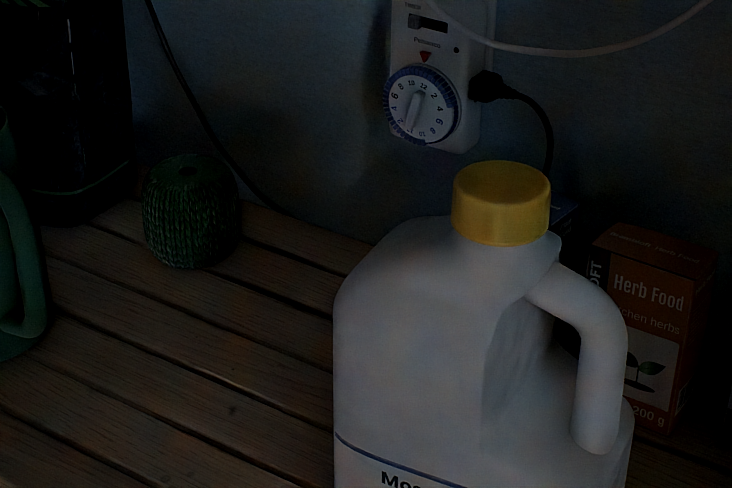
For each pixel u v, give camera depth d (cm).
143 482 80.2
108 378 88.0
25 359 89.6
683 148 89.0
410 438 64.4
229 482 79.3
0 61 97.2
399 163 103.8
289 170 111.0
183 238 97.3
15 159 85.4
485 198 59.7
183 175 97.9
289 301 96.7
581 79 91.0
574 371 69.1
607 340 61.4
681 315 78.6
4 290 86.6
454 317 60.7
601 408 63.4
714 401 86.7
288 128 108.8
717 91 85.7
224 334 92.5
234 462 80.9
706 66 85.3
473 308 60.6
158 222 97.3
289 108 107.7
